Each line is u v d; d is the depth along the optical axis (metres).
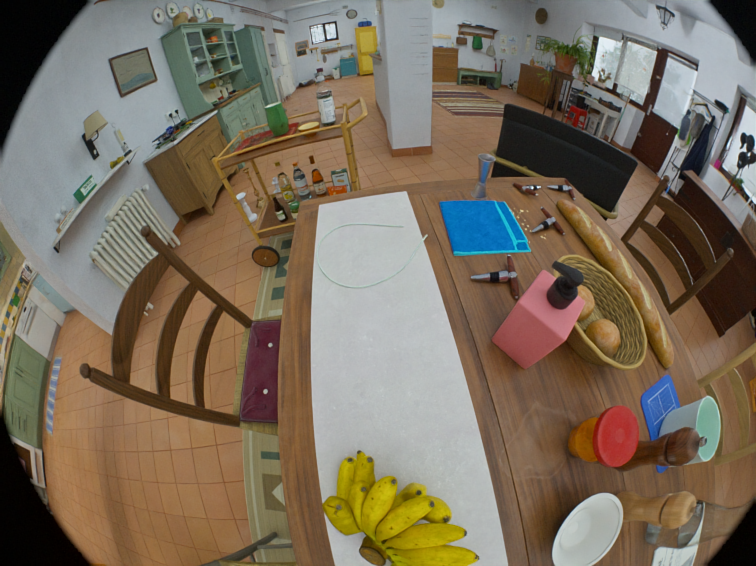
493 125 2.934
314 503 0.238
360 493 0.193
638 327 0.297
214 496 0.664
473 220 0.536
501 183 0.646
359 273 0.467
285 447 0.286
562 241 0.503
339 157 2.365
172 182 1.525
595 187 0.807
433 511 0.183
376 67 2.685
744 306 0.568
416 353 0.370
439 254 0.489
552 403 0.304
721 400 0.564
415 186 0.639
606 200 0.800
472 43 4.226
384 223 0.549
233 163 0.917
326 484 0.255
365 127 2.915
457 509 0.229
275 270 1.466
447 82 4.998
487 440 0.286
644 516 0.104
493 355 0.361
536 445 0.271
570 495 0.212
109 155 0.822
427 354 0.368
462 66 4.798
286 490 0.246
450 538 0.143
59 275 0.481
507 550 0.178
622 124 2.643
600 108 2.698
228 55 1.912
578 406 0.294
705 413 0.157
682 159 1.697
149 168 1.309
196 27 1.071
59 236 0.414
